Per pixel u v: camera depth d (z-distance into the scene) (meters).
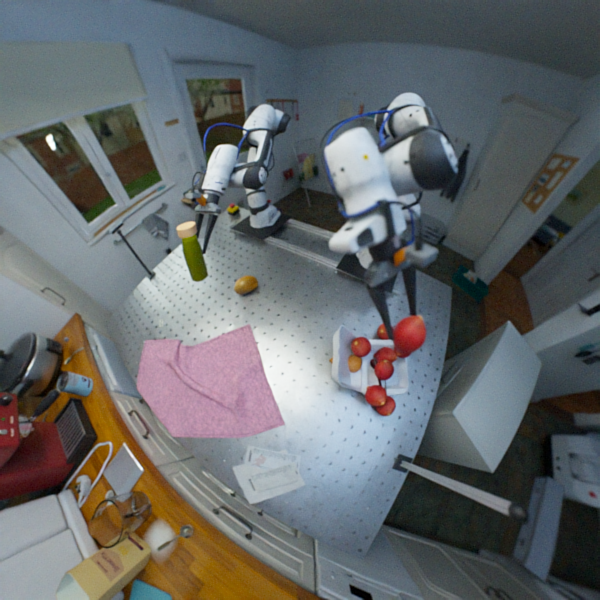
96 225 0.849
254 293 0.862
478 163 1.347
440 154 0.170
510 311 1.635
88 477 0.213
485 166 1.206
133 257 1.237
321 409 0.583
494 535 0.457
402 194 0.276
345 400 0.600
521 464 0.697
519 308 1.660
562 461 0.518
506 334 0.677
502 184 1.204
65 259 0.678
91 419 0.320
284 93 1.608
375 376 0.643
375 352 0.696
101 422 0.324
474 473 0.761
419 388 0.607
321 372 0.661
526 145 0.807
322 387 0.628
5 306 0.266
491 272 1.632
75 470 0.217
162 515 0.218
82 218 0.729
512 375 0.548
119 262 1.118
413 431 0.514
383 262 0.283
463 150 1.414
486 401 0.506
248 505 0.423
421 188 0.237
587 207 1.847
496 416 0.461
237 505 0.391
